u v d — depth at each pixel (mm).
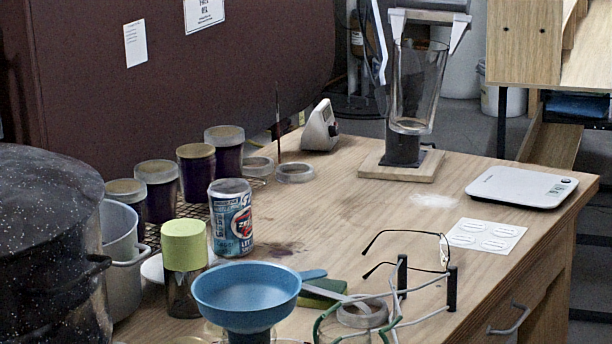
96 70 3010
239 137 2020
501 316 1780
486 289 1681
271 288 1449
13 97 2907
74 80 2942
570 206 1964
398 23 1773
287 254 1817
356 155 2235
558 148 3969
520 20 3020
